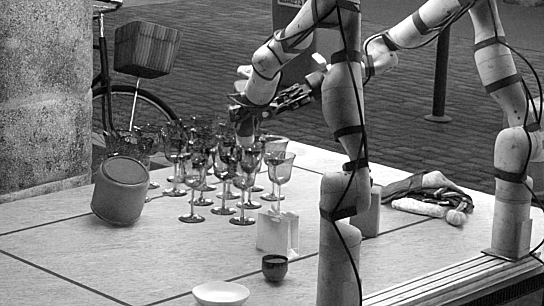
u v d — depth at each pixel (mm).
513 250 3415
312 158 4428
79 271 3293
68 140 4172
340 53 2965
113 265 3345
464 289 3264
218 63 10190
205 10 12671
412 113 8779
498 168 3395
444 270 3325
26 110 4027
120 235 3575
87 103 4200
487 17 3443
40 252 3417
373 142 8002
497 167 3398
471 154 7815
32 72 4019
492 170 7473
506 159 3367
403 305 3090
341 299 2919
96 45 6127
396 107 8957
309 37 3116
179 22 11965
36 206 3793
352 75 2886
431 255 3520
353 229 2926
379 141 8033
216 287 3159
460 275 3288
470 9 3482
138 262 3374
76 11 4095
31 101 4038
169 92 9111
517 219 3394
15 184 4051
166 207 3835
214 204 3882
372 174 4267
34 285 3187
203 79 9567
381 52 3579
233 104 8844
